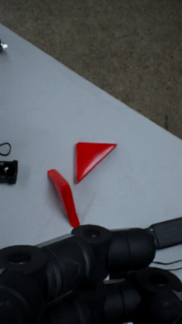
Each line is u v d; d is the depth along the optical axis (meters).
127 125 0.550
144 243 0.149
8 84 0.545
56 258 0.124
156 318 0.139
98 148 0.500
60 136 0.518
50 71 0.573
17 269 0.109
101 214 0.471
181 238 0.454
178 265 0.458
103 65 1.416
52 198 0.470
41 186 0.475
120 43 1.492
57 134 0.519
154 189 0.504
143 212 0.484
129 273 0.170
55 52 1.401
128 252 0.145
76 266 0.127
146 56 1.484
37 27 1.447
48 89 0.555
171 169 0.526
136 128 0.550
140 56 1.477
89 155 0.492
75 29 1.482
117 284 0.159
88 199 0.478
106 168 0.506
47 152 0.501
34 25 1.449
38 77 0.563
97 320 0.147
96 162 0.491
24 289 0.102
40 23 1.460
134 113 0.564
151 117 1.335
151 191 0.502
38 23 1.458
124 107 0.566
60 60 1.387
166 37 1.560
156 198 0.498
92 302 0.144
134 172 0.512
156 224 0.457
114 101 0.568
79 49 1.433
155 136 0.550
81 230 0.149
